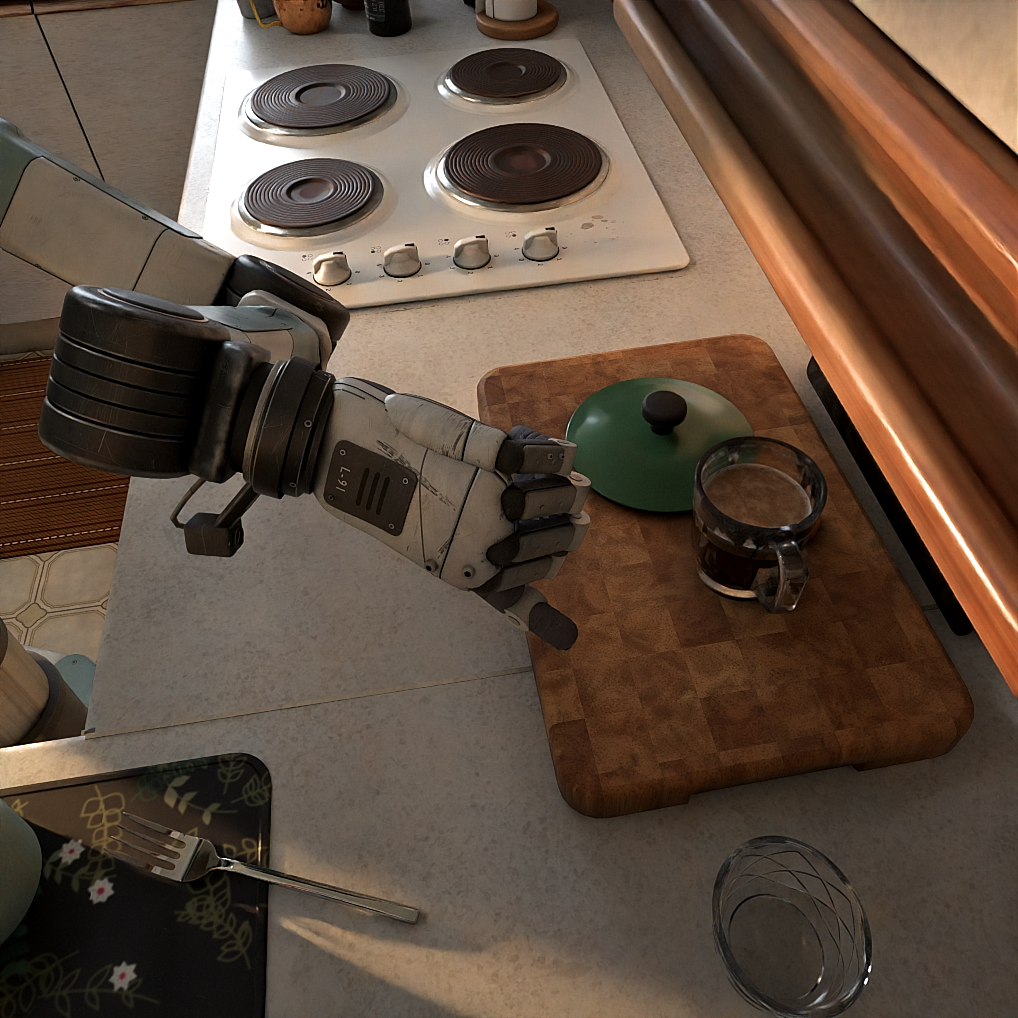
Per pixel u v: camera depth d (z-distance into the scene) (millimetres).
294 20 1297
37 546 1862
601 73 1204
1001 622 93
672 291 873
